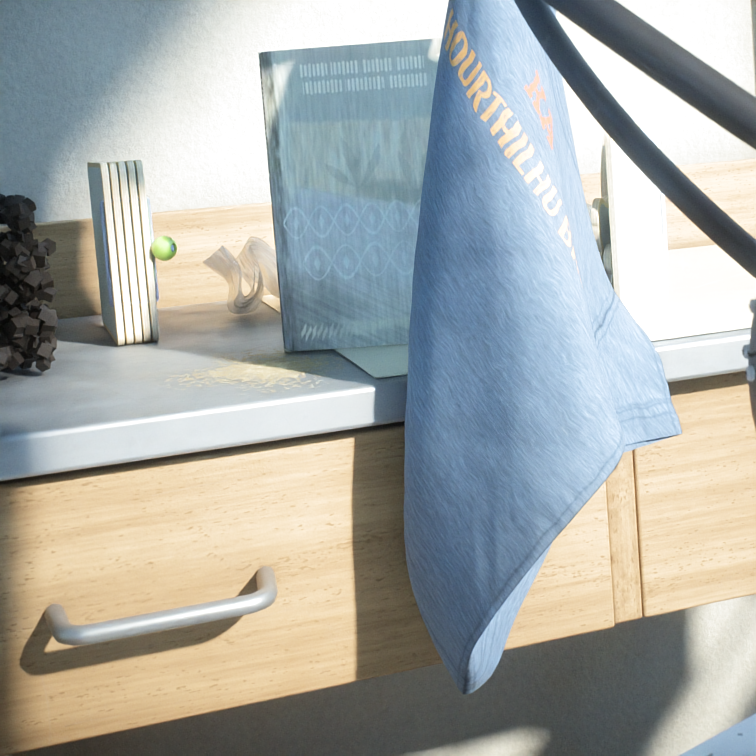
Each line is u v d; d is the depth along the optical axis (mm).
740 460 683
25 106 939
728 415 679
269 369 652
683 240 1064
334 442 604
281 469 596
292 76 681
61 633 538
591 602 652
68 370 696
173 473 581
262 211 952
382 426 614
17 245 666
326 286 690
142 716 584
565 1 191
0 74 932
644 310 704
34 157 943
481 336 550
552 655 1104
